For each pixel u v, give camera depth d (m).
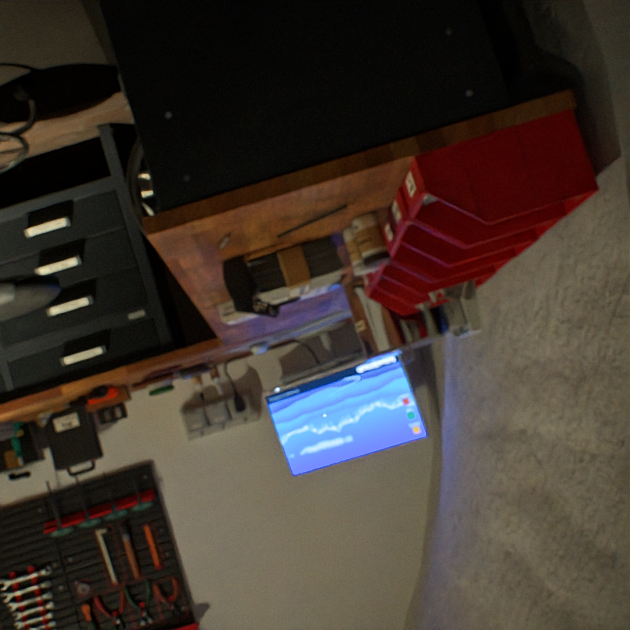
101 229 3.572
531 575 2.303
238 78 1.684
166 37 1.691
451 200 1.649
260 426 4.174
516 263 2.388
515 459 2.538
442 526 3.598
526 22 1.964
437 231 1.840
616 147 1.673
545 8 1.845
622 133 1.637
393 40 1.695
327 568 4.109
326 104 1.681
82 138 3.692
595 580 1.828
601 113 1.704
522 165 1.657
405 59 1.691
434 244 2.042
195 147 1.670
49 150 3.709
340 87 1.684
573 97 1.665
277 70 1.687
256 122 1.676
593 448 1.904
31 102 3.040
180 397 4.185
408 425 3.839
